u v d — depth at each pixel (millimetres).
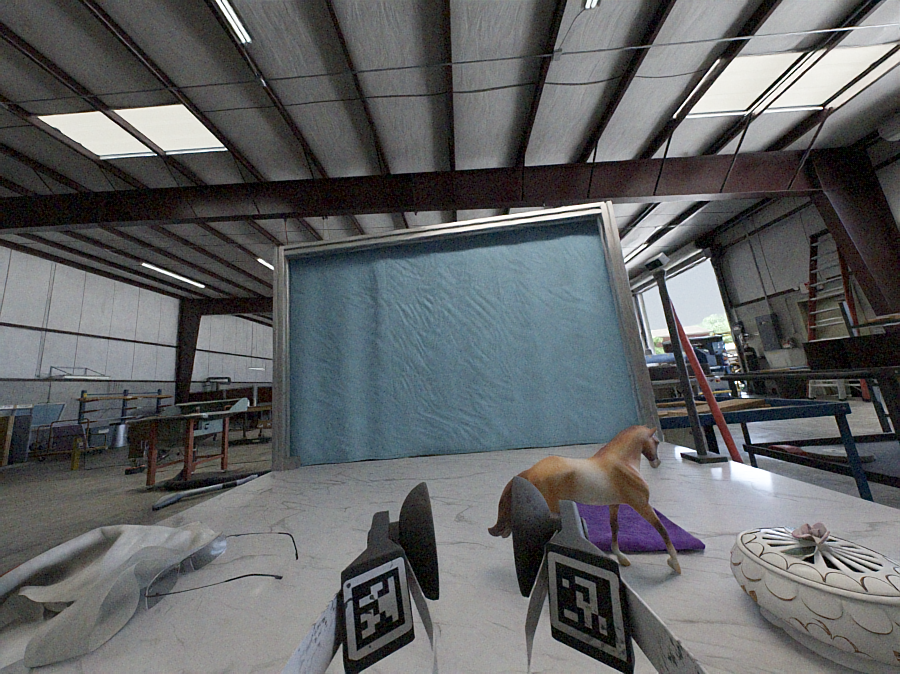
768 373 1299
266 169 5951
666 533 306
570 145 5334
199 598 336
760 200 6970
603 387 919
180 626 295
